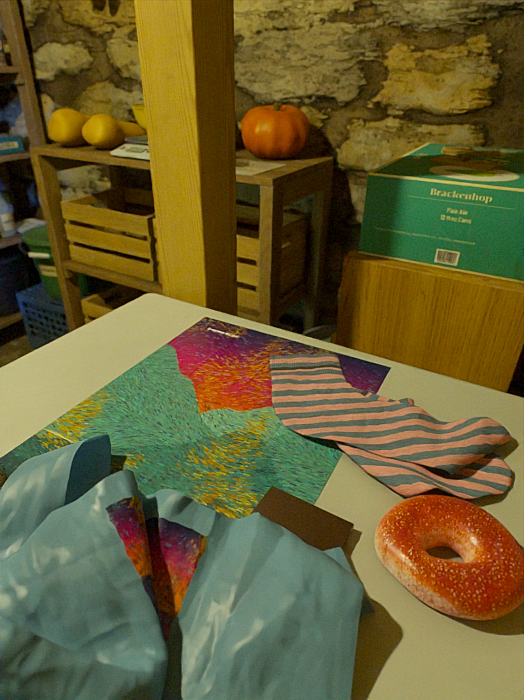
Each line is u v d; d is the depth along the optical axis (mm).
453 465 386
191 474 392
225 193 685
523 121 1240
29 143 2236
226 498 371
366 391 498
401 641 280
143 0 557
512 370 686
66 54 1871
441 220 673
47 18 1866
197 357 552
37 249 1917
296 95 1484
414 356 756
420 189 669
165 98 600
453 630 286
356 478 392
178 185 650
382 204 704
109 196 1837
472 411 472
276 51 1456
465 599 282
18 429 438
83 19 1762
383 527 329
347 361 549
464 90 1256
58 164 1644
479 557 304
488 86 1226
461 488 376
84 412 461
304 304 1826
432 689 258
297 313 1874
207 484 383
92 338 587
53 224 1691
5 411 461
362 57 1352
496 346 683
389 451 406
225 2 576
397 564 308
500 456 417
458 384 512
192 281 716
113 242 1625
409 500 345
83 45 1828
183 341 583
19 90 1976
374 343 783
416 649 276
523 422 458
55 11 1836
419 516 331
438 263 702
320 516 349
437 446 406
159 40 569
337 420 447
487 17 1173
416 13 1237
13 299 2195
